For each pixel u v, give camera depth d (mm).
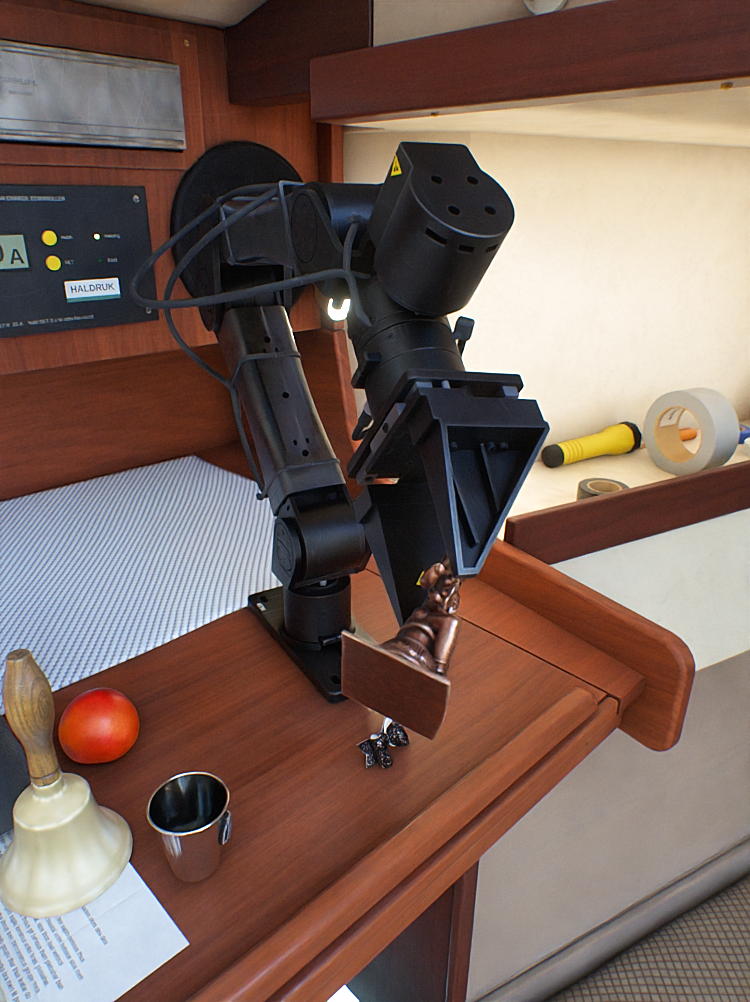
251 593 766
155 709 595
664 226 1035
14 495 1008
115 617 720
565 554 819
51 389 1000
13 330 685
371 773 531
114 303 745
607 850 796
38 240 677
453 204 360
